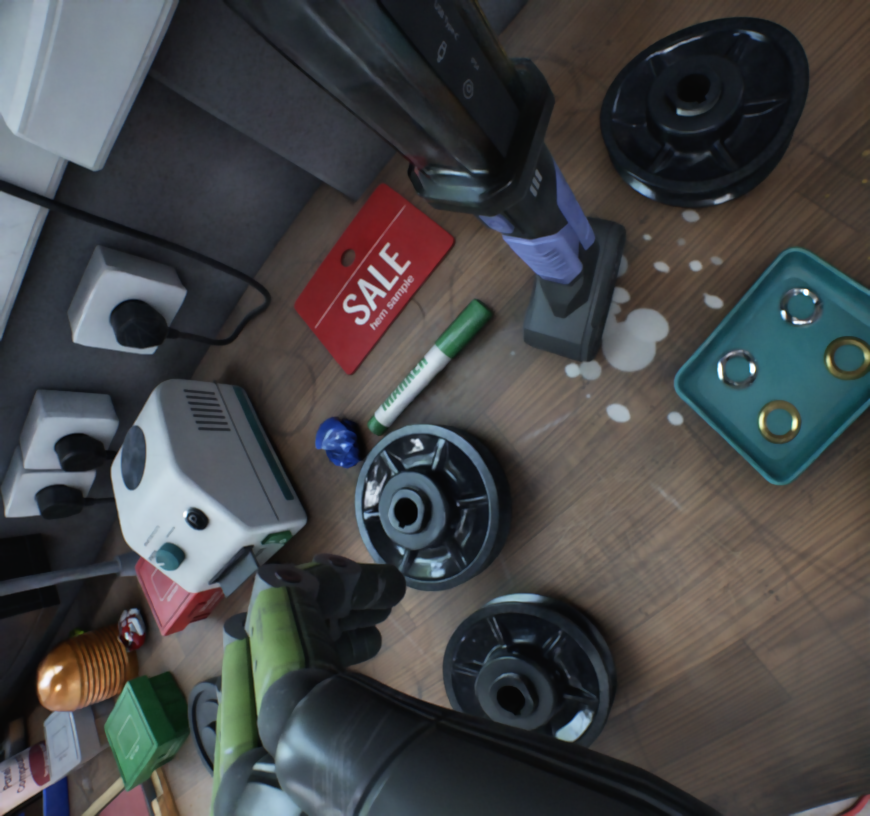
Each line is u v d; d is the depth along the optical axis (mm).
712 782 255
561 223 211
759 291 252
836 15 242
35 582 450
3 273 277
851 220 233
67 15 177
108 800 610
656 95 246
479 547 310
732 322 260
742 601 256
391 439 346
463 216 366
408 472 322
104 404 462
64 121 199
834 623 230
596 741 293
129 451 389
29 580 446
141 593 599
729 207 268
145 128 308
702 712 261
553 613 281
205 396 422
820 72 243
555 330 299
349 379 415
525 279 338
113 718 529
